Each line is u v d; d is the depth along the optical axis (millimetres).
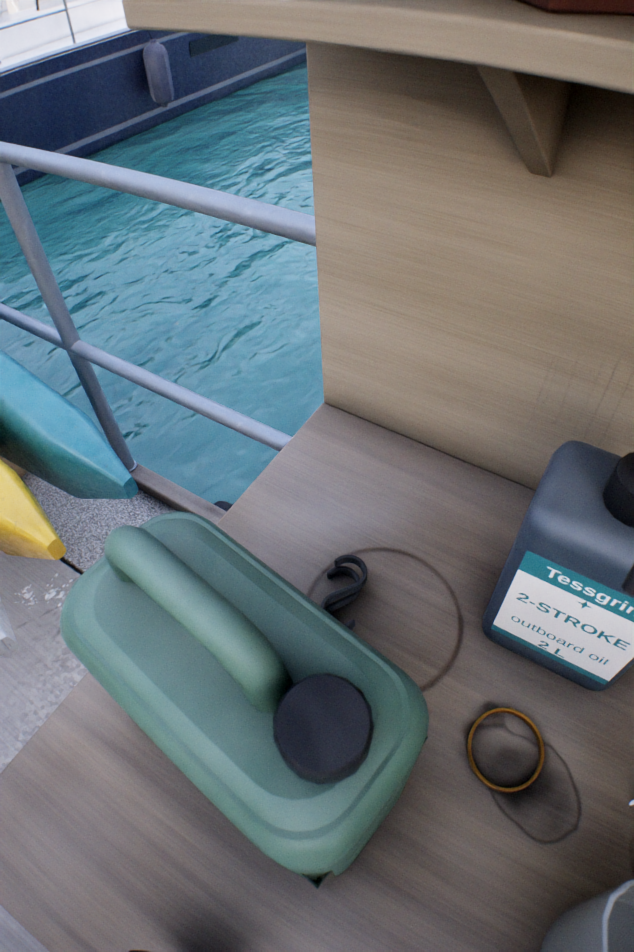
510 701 463
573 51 194
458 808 409
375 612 521
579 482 371
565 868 376
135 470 1677
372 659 299
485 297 490
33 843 390
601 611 377
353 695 257
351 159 471
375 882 376
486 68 242
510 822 400
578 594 378
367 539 574
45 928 349
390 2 228
